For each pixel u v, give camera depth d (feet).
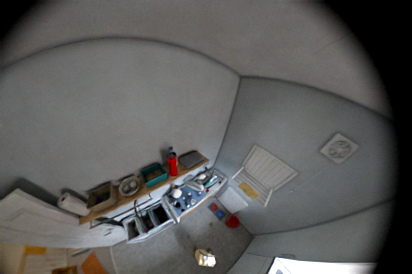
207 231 4.855
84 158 1.219
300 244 1.105
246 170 3.522
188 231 4.932
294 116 1.256
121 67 0.748
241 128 2.997
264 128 2.208
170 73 1.173
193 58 1.102
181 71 1.225
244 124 2.806
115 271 2.665
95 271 2.274
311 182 1.237
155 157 2.385
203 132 2.868
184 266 3.328
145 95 1.255
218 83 1.799
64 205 0.918
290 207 1.954
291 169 1.769
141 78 1.017
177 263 3.464
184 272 3.068
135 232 3.693
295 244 1.272
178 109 1.817
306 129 1.095
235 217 4.807
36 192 0.657
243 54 0.783
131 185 1.951
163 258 3.662
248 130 2.773
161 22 0.341
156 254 3.816
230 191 4.679
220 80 1.753
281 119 1.611
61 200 0.946
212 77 1.596
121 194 1.954
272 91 1.441
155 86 1.229
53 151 0.744
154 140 2.021
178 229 5.045
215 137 3.529
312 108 0.778
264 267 1.557
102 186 1.733
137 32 0.430
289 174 1.868
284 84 1.076
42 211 0.597
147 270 3.054
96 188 1.752
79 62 0.393
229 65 1.381
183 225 5.244
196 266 3.297
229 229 4.772
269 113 1.847
